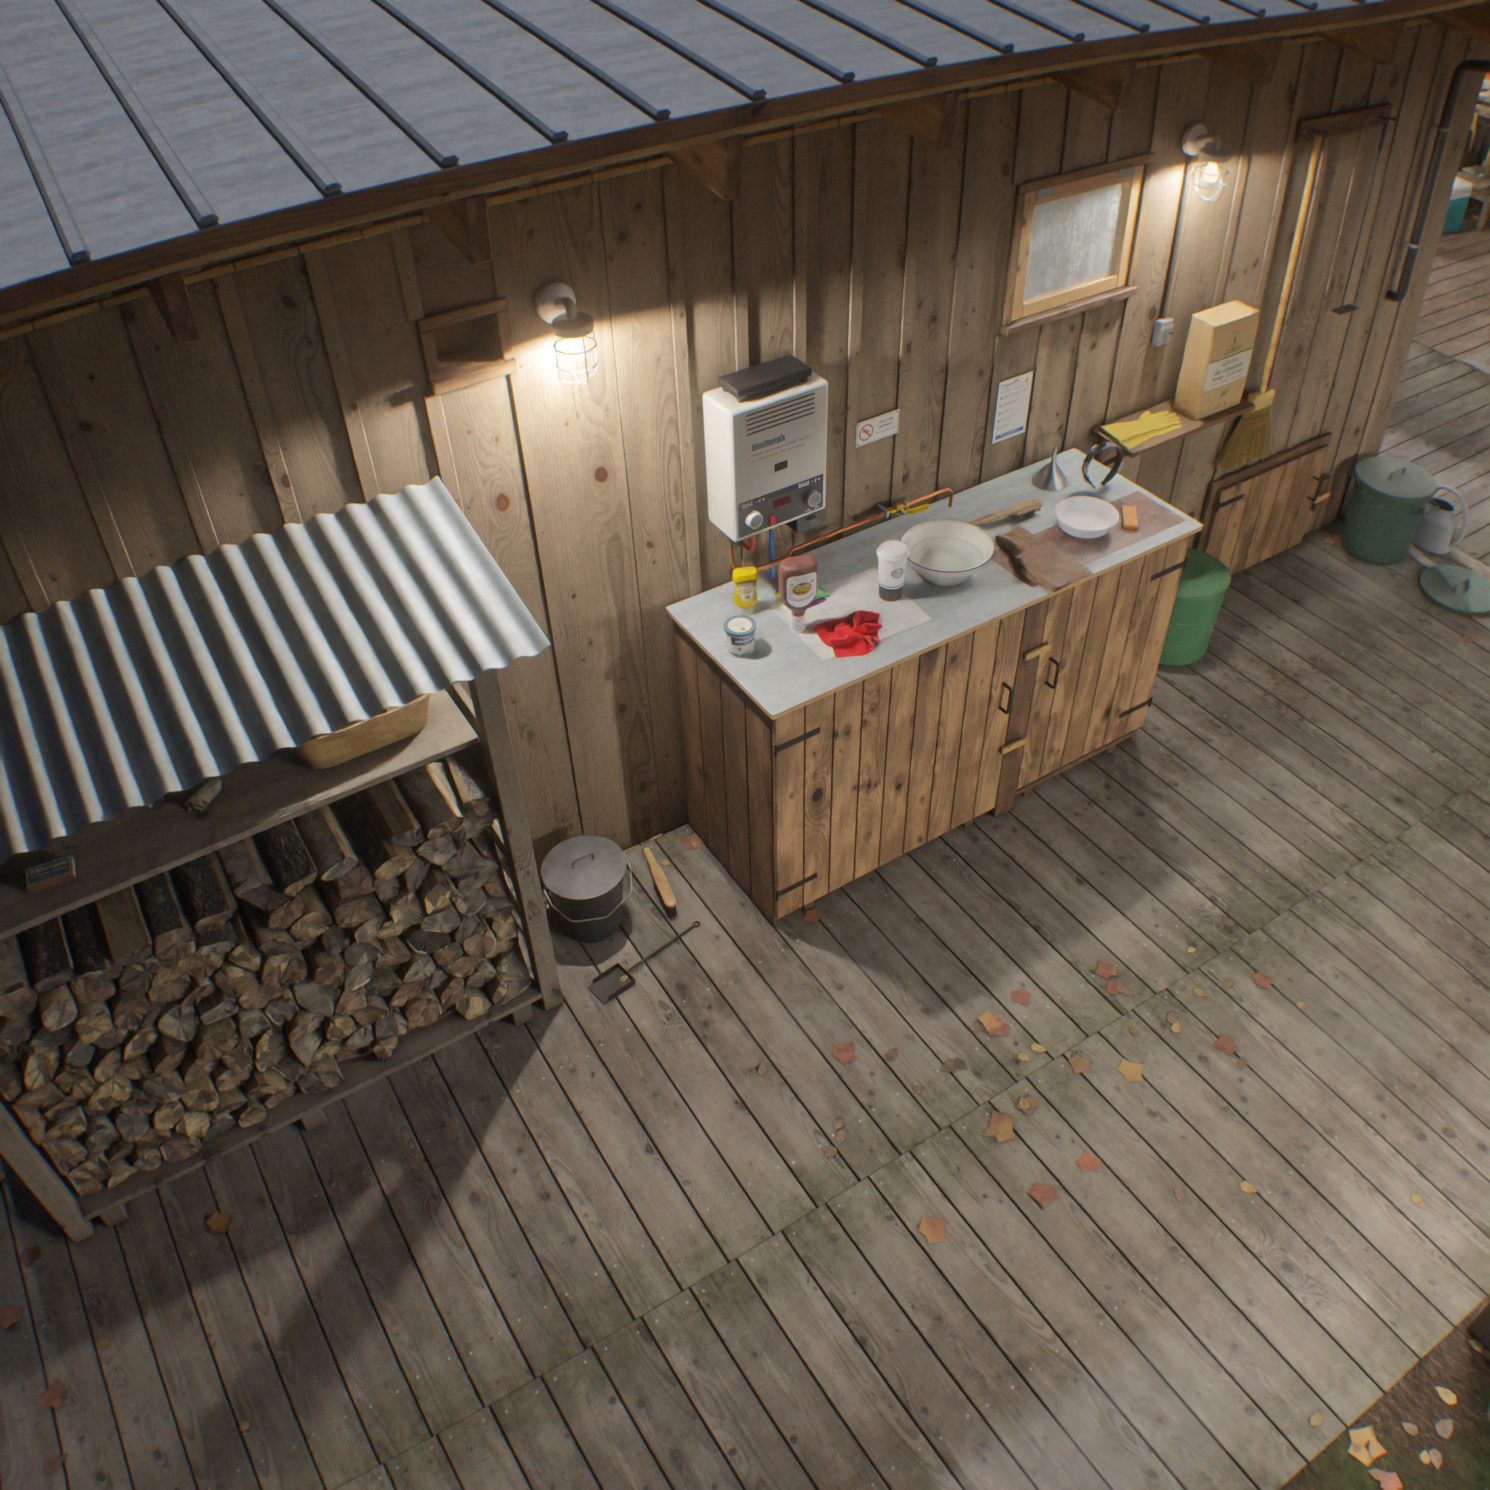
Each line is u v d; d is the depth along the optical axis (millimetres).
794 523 3659
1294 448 5117
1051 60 2925
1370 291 4826
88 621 2726
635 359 3215
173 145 2396
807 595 3532
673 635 3841
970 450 4094
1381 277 4815
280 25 2874
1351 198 4417
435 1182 3408
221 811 2971
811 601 3559
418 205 2343
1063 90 3458
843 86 2672
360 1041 3497
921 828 4138
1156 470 4715
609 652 3737
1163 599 4142
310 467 2908
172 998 3084
